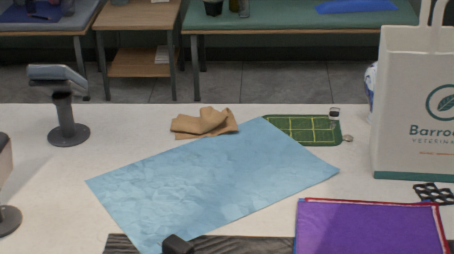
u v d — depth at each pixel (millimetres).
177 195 1187
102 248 1070
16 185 1236
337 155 1283
